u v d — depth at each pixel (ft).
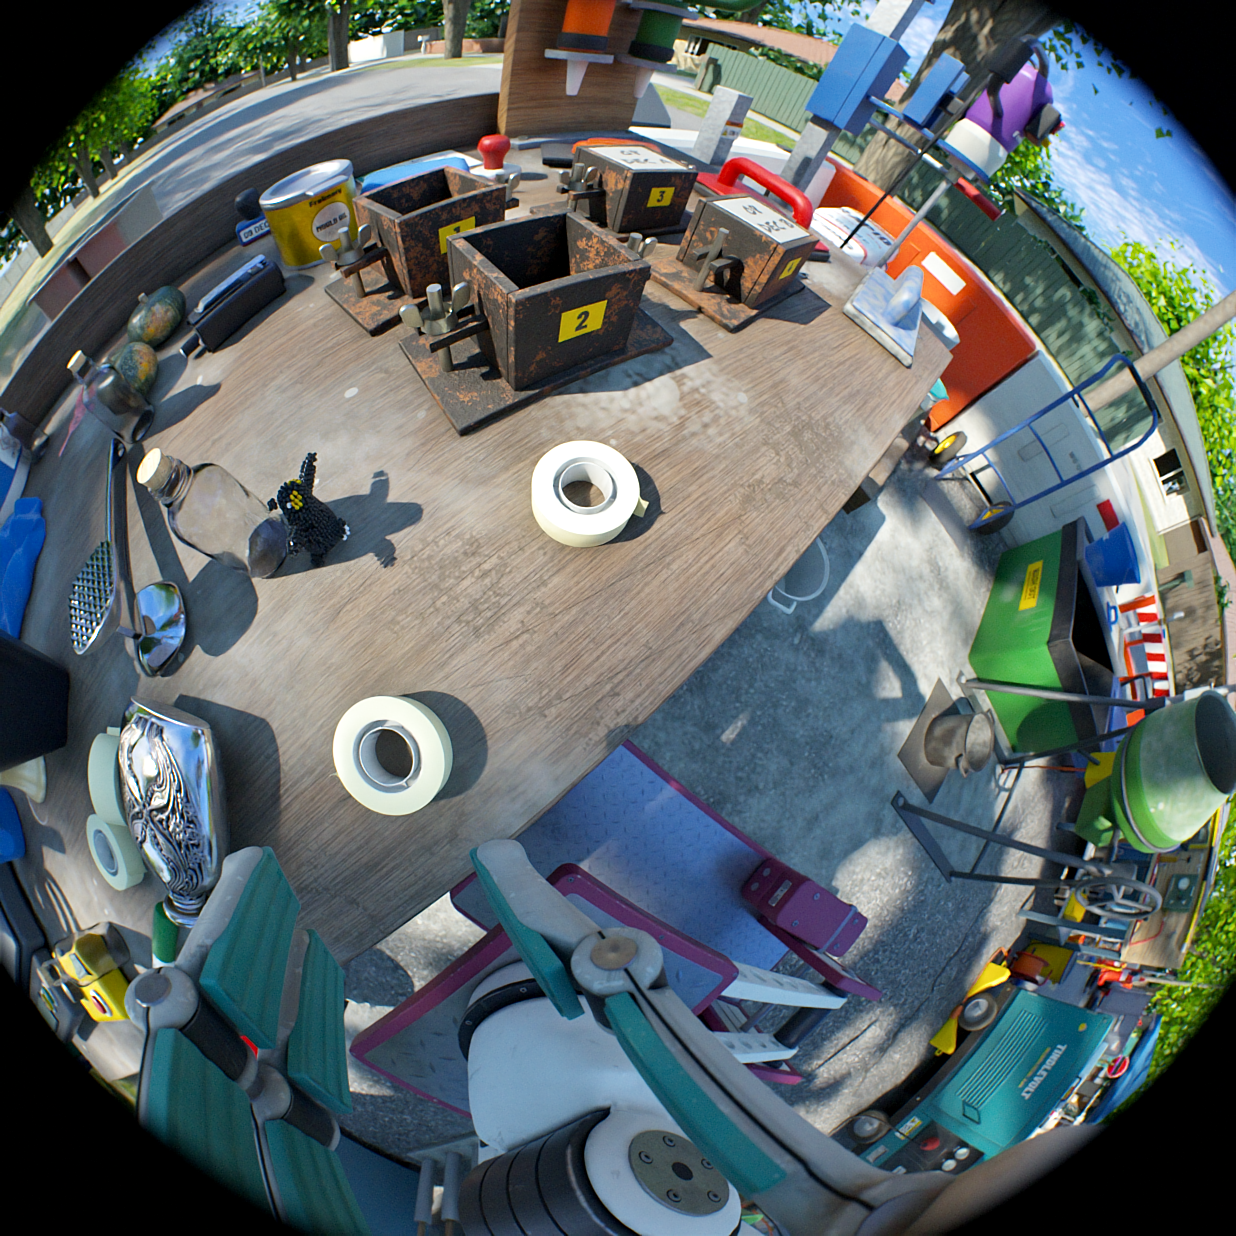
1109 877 1.071
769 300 1.004
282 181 0.501
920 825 3.686
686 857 2.442
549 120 1.103
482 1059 0.435
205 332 0.550
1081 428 3.339
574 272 0.730
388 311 0.723
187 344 0.551
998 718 4.419
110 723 0.370
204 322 0.528
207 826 0.344
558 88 0.922
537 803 0.584
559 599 0.675
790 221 0.833
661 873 2.380
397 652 0.595
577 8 0.410
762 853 2.549
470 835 0.546
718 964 0.833
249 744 0.485
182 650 0.480
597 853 2.340
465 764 0.576
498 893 0.219
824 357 1.020
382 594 0.611
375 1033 0.549
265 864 0.170
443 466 0.688
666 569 0.728
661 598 0.713
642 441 0.788
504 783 0.581
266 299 0.663
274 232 0.580
